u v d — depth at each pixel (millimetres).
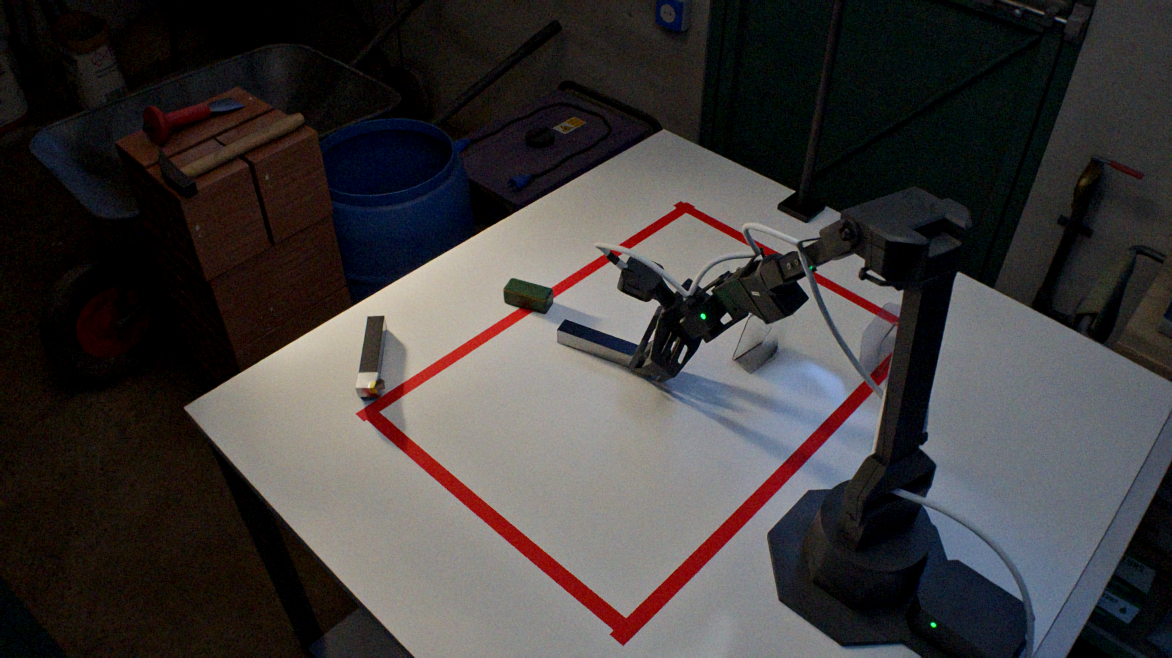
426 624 947
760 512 1058
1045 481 1087
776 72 2299
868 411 1176
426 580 987
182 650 1803
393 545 1021
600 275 1381
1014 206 1982
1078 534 1027
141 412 2300
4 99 3332
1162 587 1687
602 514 1056
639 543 1026
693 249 1430
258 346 1900
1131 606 1582
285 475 1093
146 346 2384
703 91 2460
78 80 3342
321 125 2552
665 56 2476
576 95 2814
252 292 1820
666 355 1111
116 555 1971
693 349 1139
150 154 1697
